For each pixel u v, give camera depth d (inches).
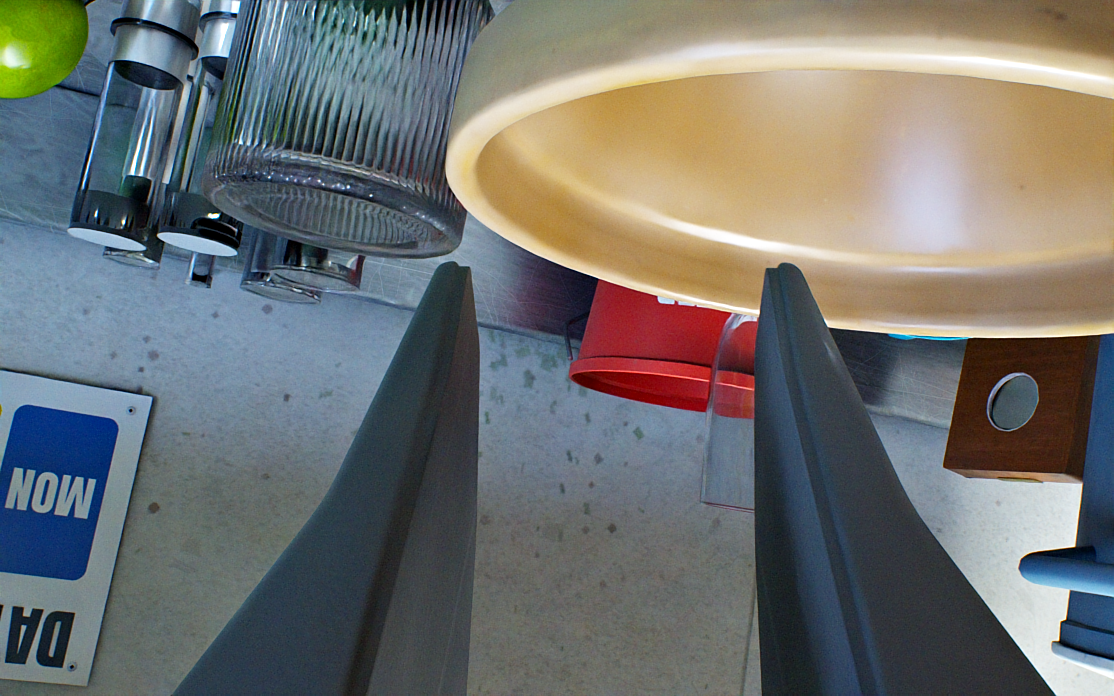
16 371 27.67
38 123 27.54
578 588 32.62
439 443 3.20
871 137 17.78
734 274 18.84
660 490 33.96
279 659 2.55
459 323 3.49
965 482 38.35
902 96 17.28
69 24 20.02
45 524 27.39
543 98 10.35
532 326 31.89
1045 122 16.01
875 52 8.42
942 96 16.97
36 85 20.17
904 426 37.65
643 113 17.11
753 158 18.18
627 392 31.54
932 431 38.06
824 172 18.22
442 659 3.42
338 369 30.68
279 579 2.73
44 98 27.66
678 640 33.64
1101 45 8.23
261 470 29.62
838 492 2.87
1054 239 16.49
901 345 36.72
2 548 26.98
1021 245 16.94
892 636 2.55
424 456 3.04
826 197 18.36
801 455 3.04
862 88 17.45
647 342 25.95
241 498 29.35
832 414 3.09
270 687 2.50
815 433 3.04
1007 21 8.25
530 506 32.34
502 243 31.82
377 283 30.32
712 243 18.76
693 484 34.41
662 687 33.28
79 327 28.32
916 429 37.82
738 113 17.78
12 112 27.35
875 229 18.27
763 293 3.72
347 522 2.85
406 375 3.27
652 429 34.09
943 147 17.32
